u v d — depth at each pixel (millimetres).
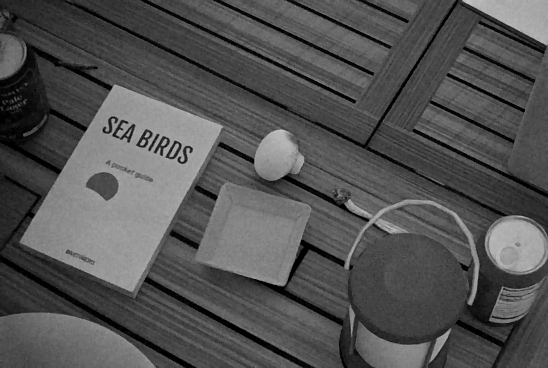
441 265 919
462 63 1567
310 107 1515
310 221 1101
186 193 1091
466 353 1048
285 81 1532
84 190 1083
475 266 928
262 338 1041
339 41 1570
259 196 1090
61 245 1054
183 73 1171
